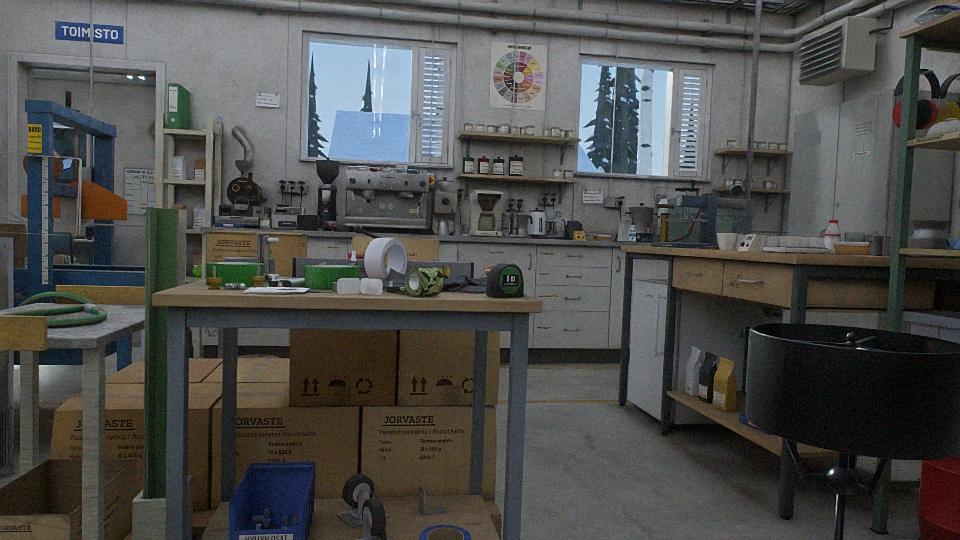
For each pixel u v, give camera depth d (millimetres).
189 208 4818
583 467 2587
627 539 1974
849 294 2197
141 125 7702
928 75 2094
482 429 1674
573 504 2221
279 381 2071
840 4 4931
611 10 5224
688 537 2002
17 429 2806
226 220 4368
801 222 4618
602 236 5058
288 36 4859
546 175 5221
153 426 1331
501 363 4666
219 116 4813
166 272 1326
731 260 2520
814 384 1330
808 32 5289
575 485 2394
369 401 1802
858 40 4384
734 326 3137
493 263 4571
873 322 3932
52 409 3124
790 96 5497
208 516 1712
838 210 4254
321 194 4727
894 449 1268
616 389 3974
